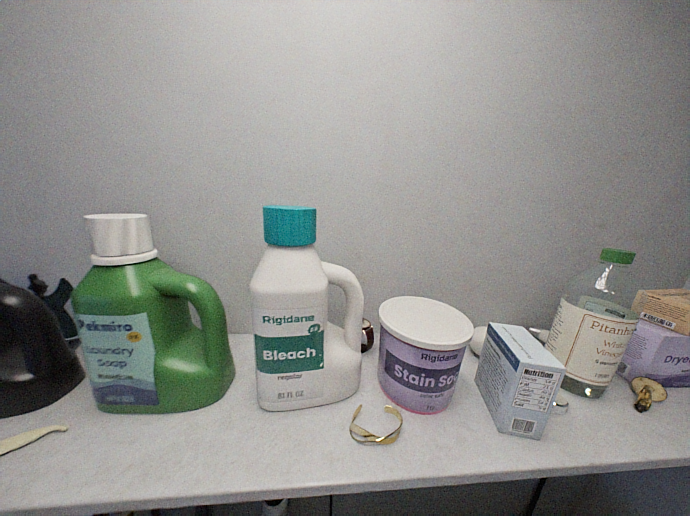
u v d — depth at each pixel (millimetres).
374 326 501
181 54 340
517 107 403
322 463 254
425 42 364
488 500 715
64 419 286
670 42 396
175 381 290
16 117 343
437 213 443
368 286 473
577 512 762
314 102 373
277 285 263
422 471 251
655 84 413
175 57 340
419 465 257
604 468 271
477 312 515
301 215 266
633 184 463
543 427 284
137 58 337
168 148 372
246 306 461
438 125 399
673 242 511
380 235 445
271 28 341
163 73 344
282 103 369
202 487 228
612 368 335
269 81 359
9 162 358
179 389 293
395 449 272
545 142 424
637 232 495
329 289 467
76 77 336
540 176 441
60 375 313
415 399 311
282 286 264
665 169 461
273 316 269
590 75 399
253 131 376
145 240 285
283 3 334
